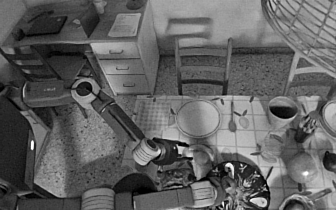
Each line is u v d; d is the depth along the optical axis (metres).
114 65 2.172
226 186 0.816
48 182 2.079
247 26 2.398
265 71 2.484
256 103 1.378
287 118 1.260
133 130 0.821
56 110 2.544
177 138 1.312
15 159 0.767
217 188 0.809
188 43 2.648
